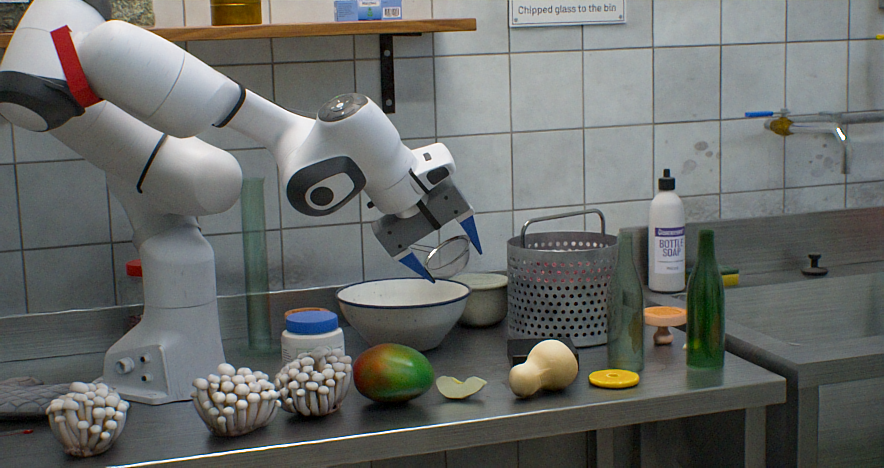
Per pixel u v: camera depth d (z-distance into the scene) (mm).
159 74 1642
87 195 2228
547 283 2178
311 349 2009
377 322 2140
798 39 2628
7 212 2190
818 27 2639
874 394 2153
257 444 1749
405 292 2341
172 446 1750
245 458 1729
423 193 1838
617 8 2485
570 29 2467
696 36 2554
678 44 2544
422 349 2192
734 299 2535
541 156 2487
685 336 2253
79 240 2235
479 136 2441
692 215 2611
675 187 2589
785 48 2622
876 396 2155
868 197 2740
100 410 1693
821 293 2597
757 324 2560
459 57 2405
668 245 2483
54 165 2203
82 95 1644
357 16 2195
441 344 2249
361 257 2403
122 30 1632
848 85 2683
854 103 2694
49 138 2194
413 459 2497
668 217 2474
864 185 2732
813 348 2074
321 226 2369
